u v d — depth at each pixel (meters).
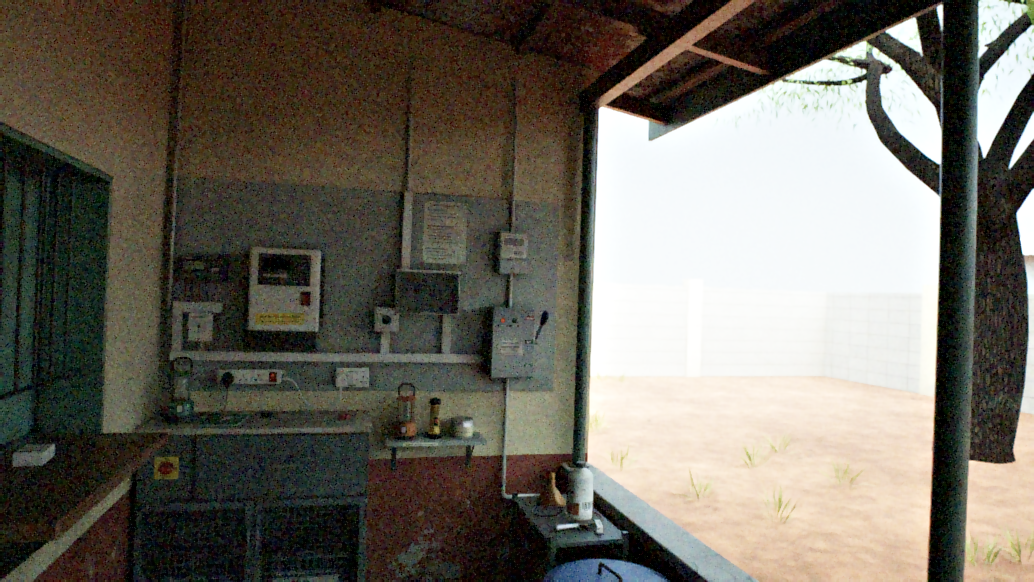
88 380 2.116
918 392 10.678
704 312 12.161
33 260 2.044
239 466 2.526
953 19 1.242
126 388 2.374
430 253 3.077
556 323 3.253
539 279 3.213
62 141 1.756
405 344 3.047
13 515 1.362
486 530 3.162
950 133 1.243
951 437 1.225
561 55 3.238
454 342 3.106
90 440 2.034
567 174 3.269
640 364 11.830
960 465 1.220
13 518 1.345
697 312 12.068
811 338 12.759
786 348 12.613
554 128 3.253
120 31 2.159
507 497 3.147
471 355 3.100
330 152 2.980
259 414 2.821
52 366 1.902
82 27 1.850
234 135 2.876
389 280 3.029
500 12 2.917
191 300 2.814
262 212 2.889
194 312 2.789
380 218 3.019
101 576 2.163
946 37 1.255
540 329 3.078
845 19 2.247
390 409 3.047
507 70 3.192
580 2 2.437
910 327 10.885
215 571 2.603
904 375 10.965
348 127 3.001
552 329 3.229
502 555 3.182
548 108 3.245
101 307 2.126
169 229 2.792
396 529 3.053
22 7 1.502
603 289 11.651
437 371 3.085
